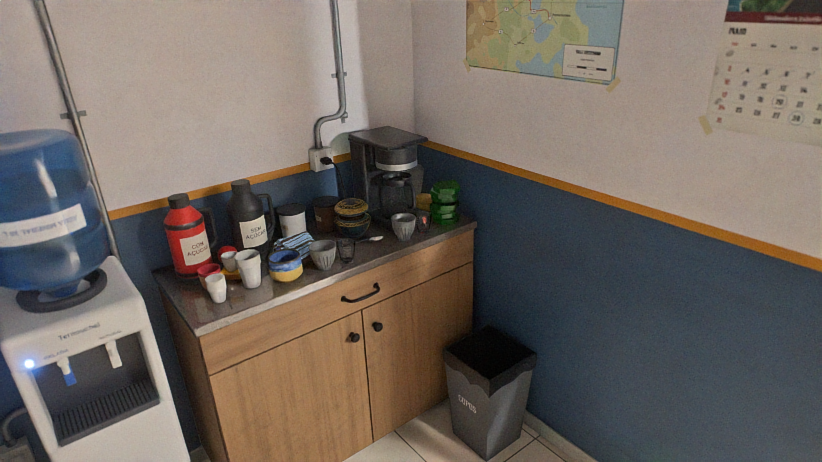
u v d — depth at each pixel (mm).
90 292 1367
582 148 1620
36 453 1715
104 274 1443
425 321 2032
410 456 2098
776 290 1300
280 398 1717
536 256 1903
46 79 1423
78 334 1308
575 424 1995
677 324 1539
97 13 1446
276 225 1986
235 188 1688
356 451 2025
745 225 1313
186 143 1696
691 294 1478
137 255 1712
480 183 2023
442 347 2145
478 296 2234
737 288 1373
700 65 1288
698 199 1386
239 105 1761
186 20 1584
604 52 1471
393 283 1864
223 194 1823
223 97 1721
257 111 1804
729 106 1262
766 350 1360
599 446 1929
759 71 1192
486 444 2013
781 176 1220
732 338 1422
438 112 2096
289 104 1867
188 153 1709
